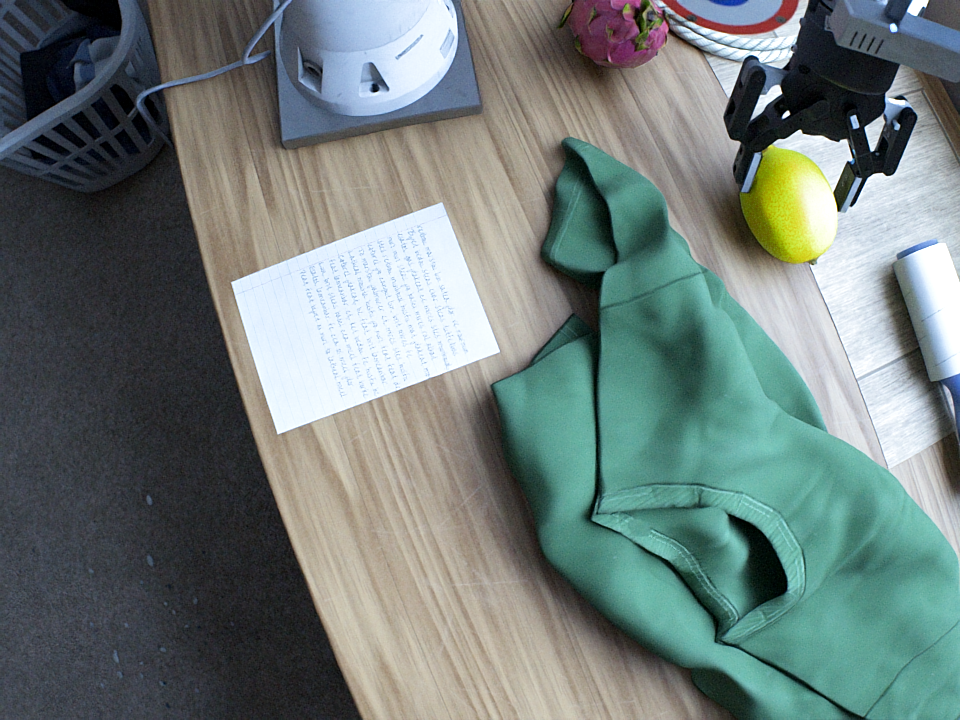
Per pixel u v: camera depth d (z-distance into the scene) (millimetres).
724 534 485
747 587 505
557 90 600
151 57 1336
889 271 575
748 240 578
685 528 488
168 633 1225
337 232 575
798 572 476
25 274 1349
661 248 515
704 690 501
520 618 523
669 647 474
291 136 572
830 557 478
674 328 507
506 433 507
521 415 505
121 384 1310
